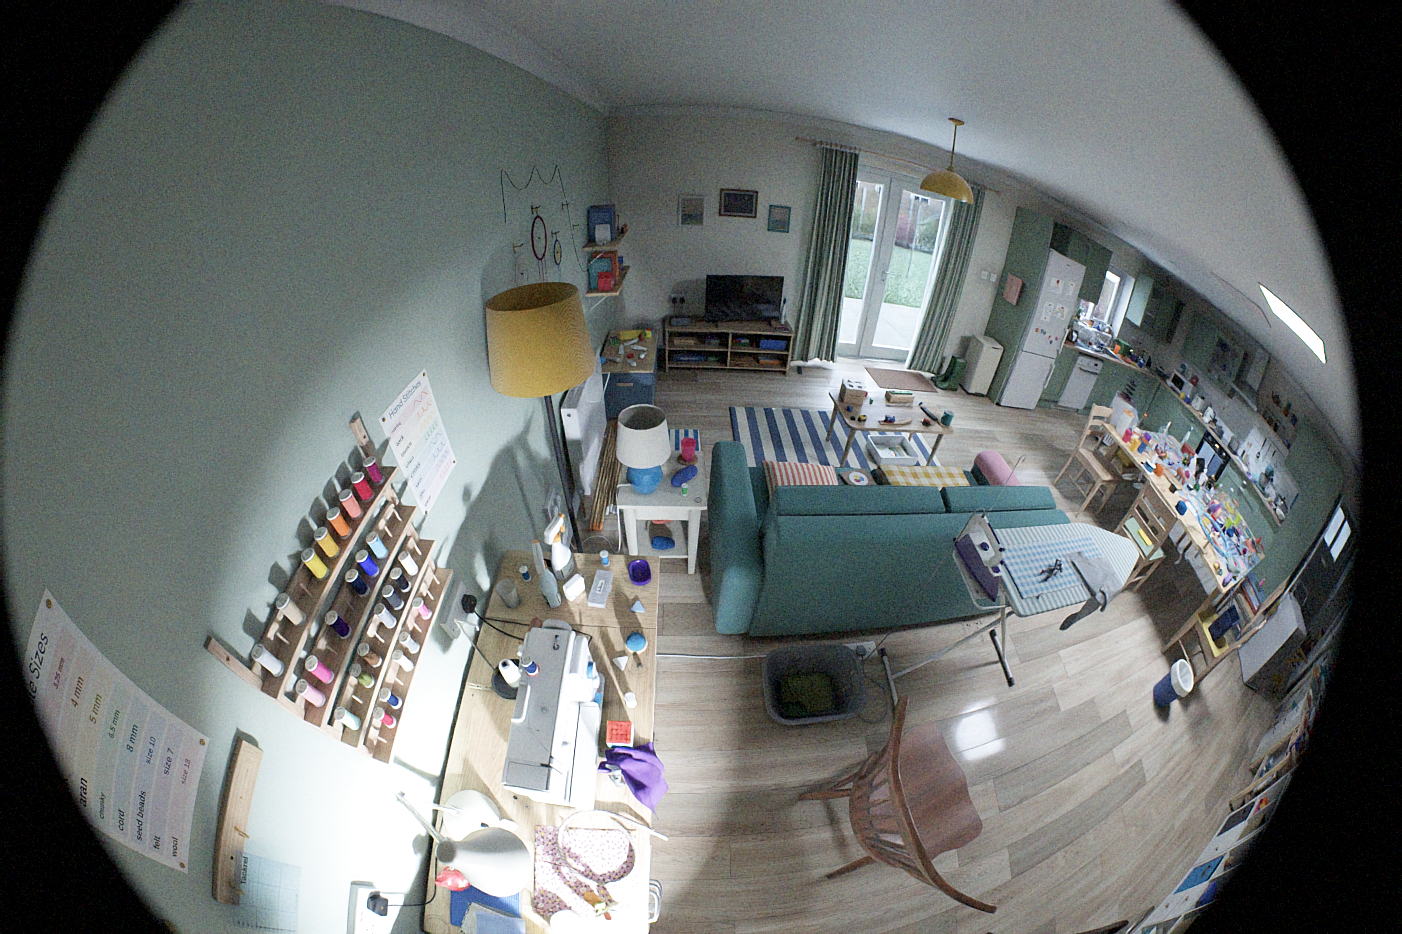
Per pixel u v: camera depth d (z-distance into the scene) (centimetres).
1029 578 110.2
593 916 58.4
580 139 204.7
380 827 52.6
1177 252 133.2
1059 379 356.2
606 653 114.6
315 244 46.9
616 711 101.3
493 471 136.2
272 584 43.3
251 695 33.8
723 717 165.4
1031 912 62.6
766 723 162.6
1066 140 90.5
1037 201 276.4
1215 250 64.3
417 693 81.1
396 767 65.5
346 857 39.0
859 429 260.1
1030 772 121.4
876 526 141.8
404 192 68.1
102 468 13.2
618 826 76.6
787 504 150.3
